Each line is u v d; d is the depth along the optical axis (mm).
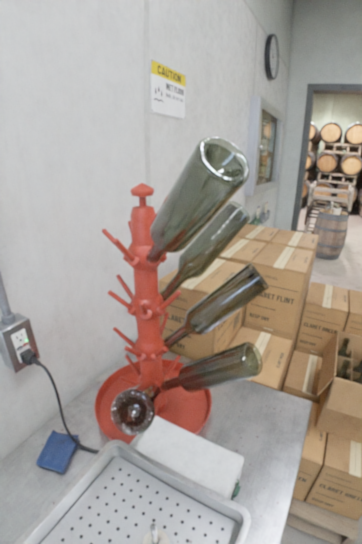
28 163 569
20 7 449
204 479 460
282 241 1544
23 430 681
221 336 1076
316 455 1015
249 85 1661
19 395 657
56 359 755
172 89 966
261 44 1717
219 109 1352
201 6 1001
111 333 961
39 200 616
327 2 2159
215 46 1177
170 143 1041
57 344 750
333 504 1029
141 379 730
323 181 8267
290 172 2919
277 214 3149
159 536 361
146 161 937
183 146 1128
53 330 729
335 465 969
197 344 1059
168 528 400
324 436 1094
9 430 640
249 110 1748
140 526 401
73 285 765
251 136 1808
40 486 547
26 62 500
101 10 617
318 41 2331
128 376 892
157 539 345
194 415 758
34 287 652
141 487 464
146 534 368
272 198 2878
